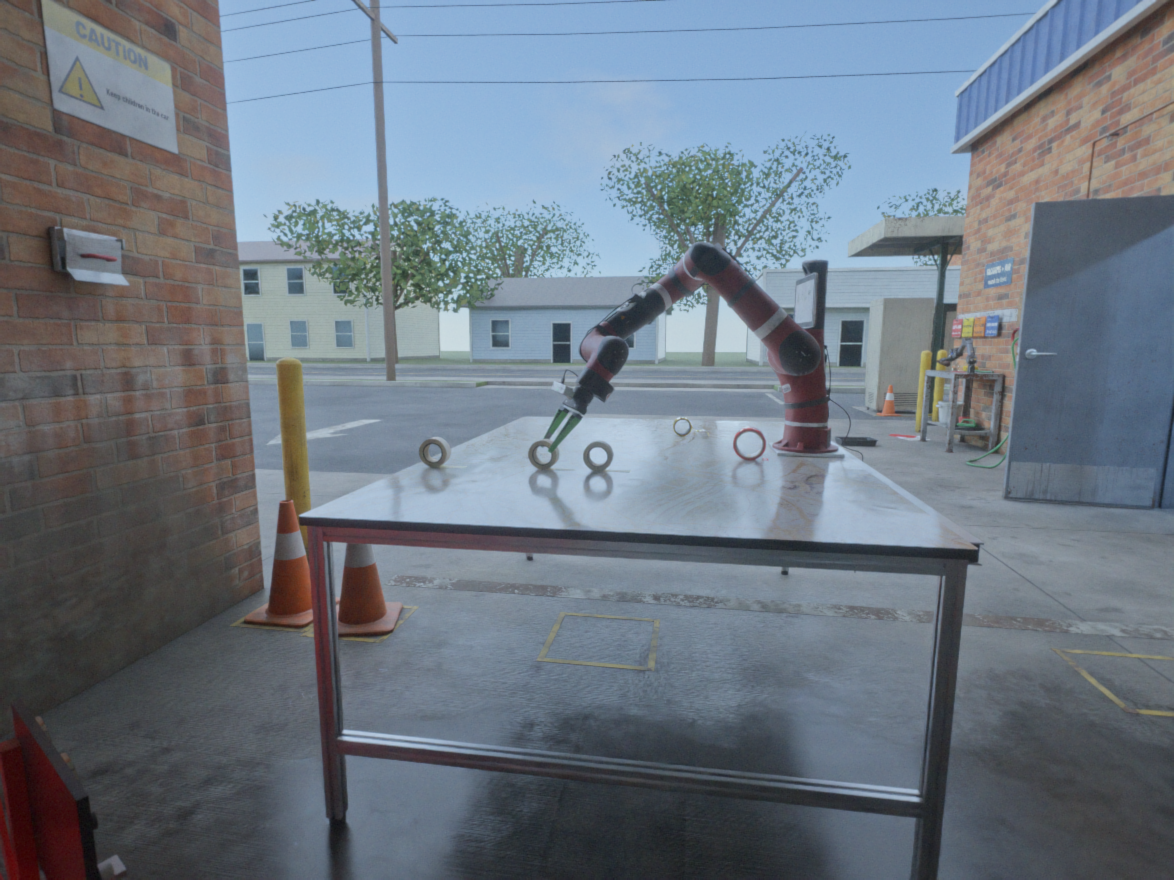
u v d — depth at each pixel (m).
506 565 3.081
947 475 5.239
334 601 1.357
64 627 1.892
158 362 2.199
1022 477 4.342
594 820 1.432
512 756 1.319
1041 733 1.757
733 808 1.470
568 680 2.028
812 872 1.292
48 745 0.537
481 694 1.946
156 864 1.308
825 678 2.045
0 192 1.686
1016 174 6.080
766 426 2.738
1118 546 3.398
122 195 2.044
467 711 1.856
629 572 2.991
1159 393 4.043
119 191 2.033
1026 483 4.340
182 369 2.303
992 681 2.029
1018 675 2.066
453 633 2.355
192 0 2.303
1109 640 2.314
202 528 2.418
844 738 1.733
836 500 1.438
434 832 1.396
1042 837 1.386
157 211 2.178
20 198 1.736
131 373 2.095
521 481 1.628
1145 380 4.056
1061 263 4.103
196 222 2.349
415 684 2.002
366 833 1.392
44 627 1.833
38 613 1.815
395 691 1.961
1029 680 2.036
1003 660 2.165
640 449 2.129
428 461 1.809
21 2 1.725
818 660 2.161
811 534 1.179
